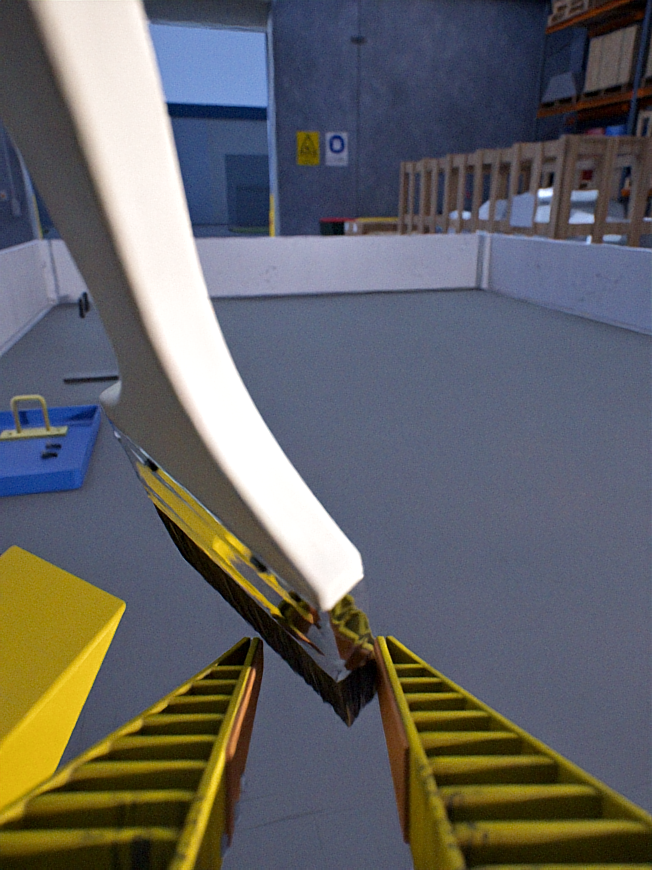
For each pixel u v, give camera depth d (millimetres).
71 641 359
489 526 816
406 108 12707
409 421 1205
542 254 2549
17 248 2115
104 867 77
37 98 66
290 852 410
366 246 2849
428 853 85
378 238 2851
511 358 1686
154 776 94
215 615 642
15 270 2056
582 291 2323
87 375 1480
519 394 1373
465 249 2976
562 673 563
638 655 586
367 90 12362
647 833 79
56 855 77
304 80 11955
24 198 11218
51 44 58
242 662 155
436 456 1040
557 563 733
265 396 1361
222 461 102
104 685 550
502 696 537
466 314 2342
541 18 12927
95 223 75
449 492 911
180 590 683
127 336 94
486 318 2261
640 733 501
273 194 12472
